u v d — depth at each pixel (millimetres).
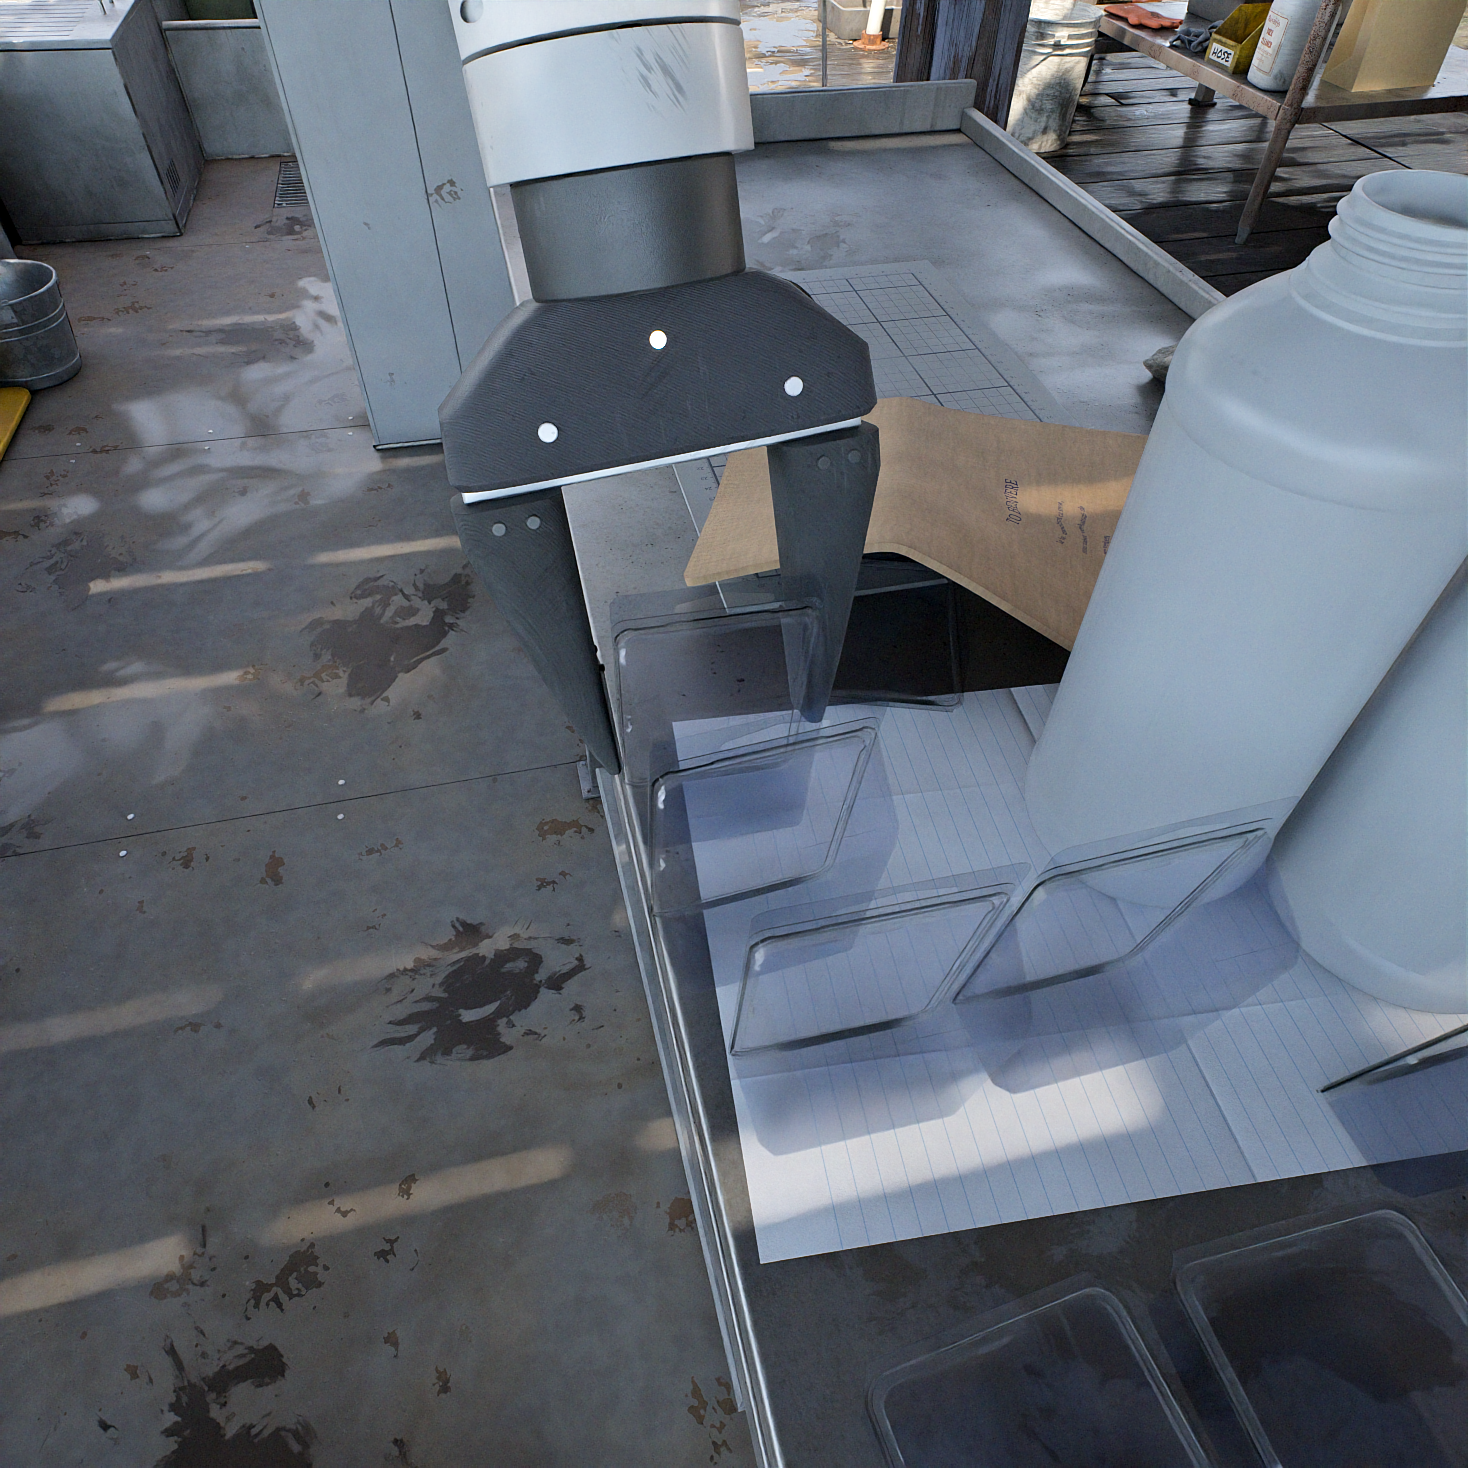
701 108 252
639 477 547
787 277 721
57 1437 918
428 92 1652
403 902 1312
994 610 474
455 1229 1041
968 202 837
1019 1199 291
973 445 552
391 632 1676
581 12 236
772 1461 255
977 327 671
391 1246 1029
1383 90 2749
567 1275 1013
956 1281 276
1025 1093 312
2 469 1985
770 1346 265
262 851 1365
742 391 299
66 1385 945
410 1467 905
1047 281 732
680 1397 944
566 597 318
